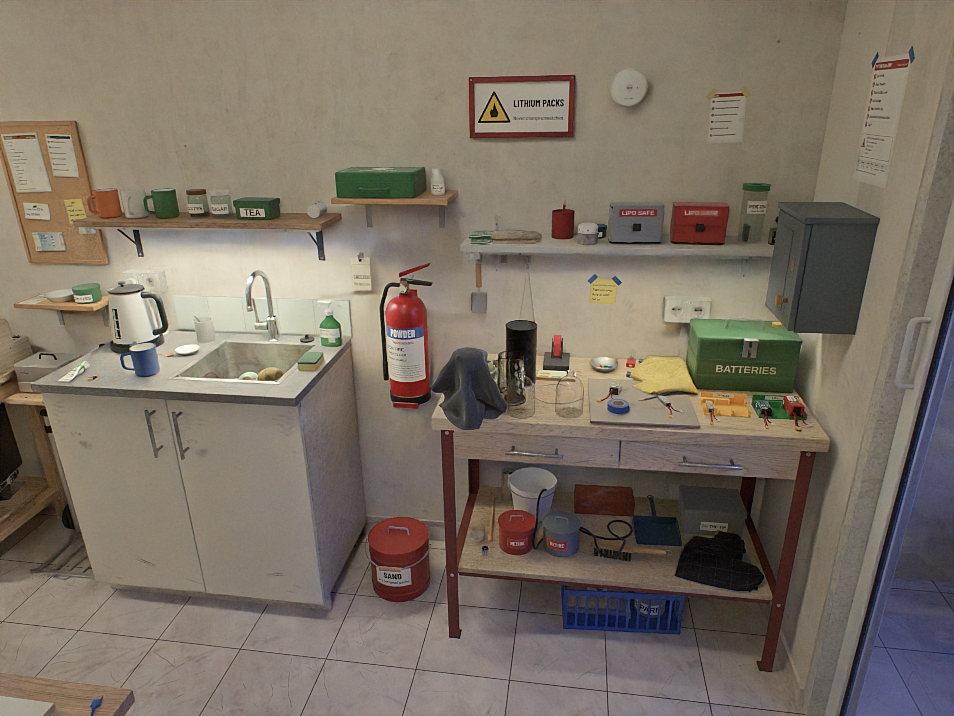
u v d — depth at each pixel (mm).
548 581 2152
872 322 1629
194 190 2262
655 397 2010
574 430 1890
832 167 1929
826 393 1903
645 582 2088
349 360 2487
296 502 2175
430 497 2718
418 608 2417
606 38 1997
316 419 2187
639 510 2446
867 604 1720
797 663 2045
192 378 2145
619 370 2248
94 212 2295
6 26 2269
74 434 2215
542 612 2387
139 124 2324
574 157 2138
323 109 2206
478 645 2250
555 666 2162
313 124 2229
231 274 2484
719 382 2074
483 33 2045
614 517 2409
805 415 1884
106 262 2535
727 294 2224
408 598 2446
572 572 2138
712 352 2041
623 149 2106
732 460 1864
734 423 1878
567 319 2344
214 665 2191
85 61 2271
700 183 2107
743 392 2067
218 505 2231
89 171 2420
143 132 2333
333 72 2157
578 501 2414
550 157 2149
